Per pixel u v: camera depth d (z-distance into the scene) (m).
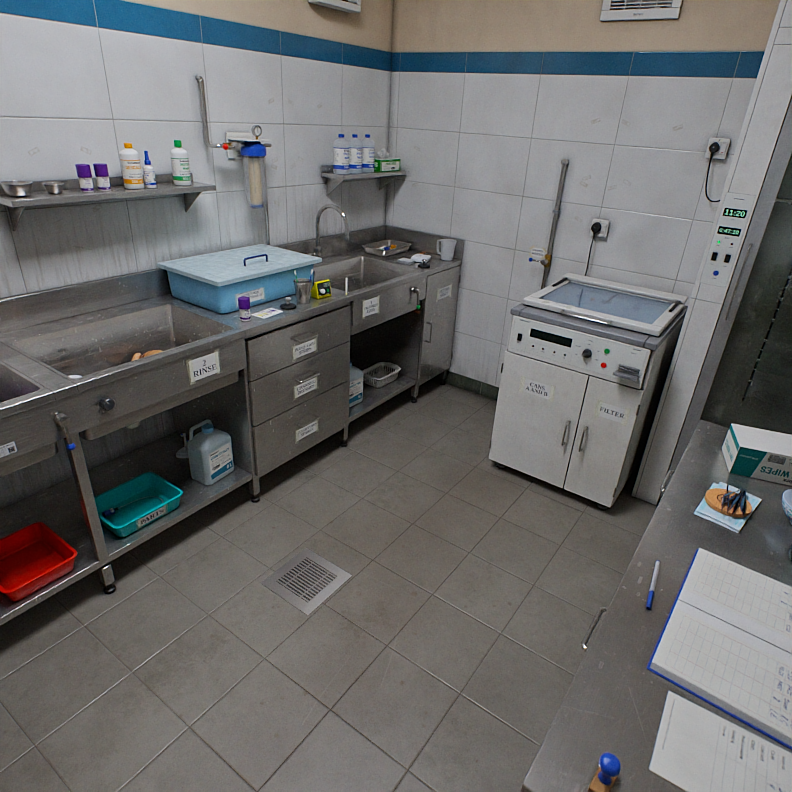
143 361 1.905
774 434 1.510
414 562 2.347
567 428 2.646
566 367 2.541
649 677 0.920
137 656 1.883
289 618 2.056
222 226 2.714
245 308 2.278
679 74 2.537
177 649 1.915
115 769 1.564
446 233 3.514
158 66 2.237
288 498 2.683
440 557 2.382
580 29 2.708
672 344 2.669
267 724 1.701
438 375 3.942
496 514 2.661
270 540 2.418
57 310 2.192
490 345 3.609
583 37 2.712
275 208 2.948
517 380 2.714
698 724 0.850
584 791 0.757
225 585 2.180
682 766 0.793
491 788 1.574
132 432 2.655
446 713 1.764
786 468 1.429
